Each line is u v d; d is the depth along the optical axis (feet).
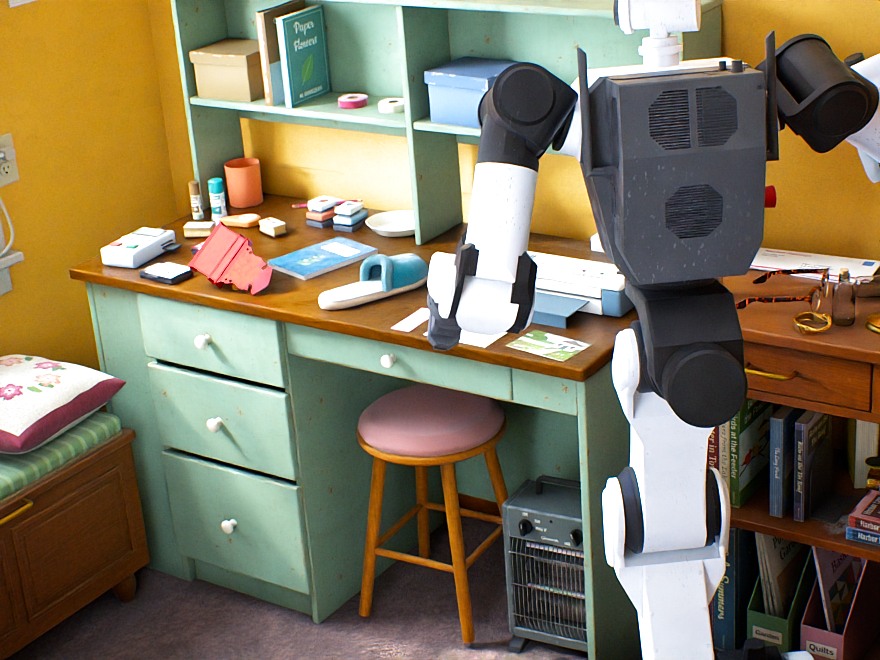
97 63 12.662
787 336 9.188
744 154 7.136
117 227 13.133
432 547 12.448
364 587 11.455
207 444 11.450
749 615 10.259
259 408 11.005
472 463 12.546
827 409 9.283
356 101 11.540
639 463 8.450
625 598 10.394
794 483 9.755
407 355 10.139
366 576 11.420
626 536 8.596
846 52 9.852
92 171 12.802
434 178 11.453
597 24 10.615
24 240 12.327
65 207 12.623
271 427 11.006
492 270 7.444
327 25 11.894
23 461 10.943
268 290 10.846
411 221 11.906
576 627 10.814
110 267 11.505
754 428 10.043
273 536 11.405
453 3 10.514
